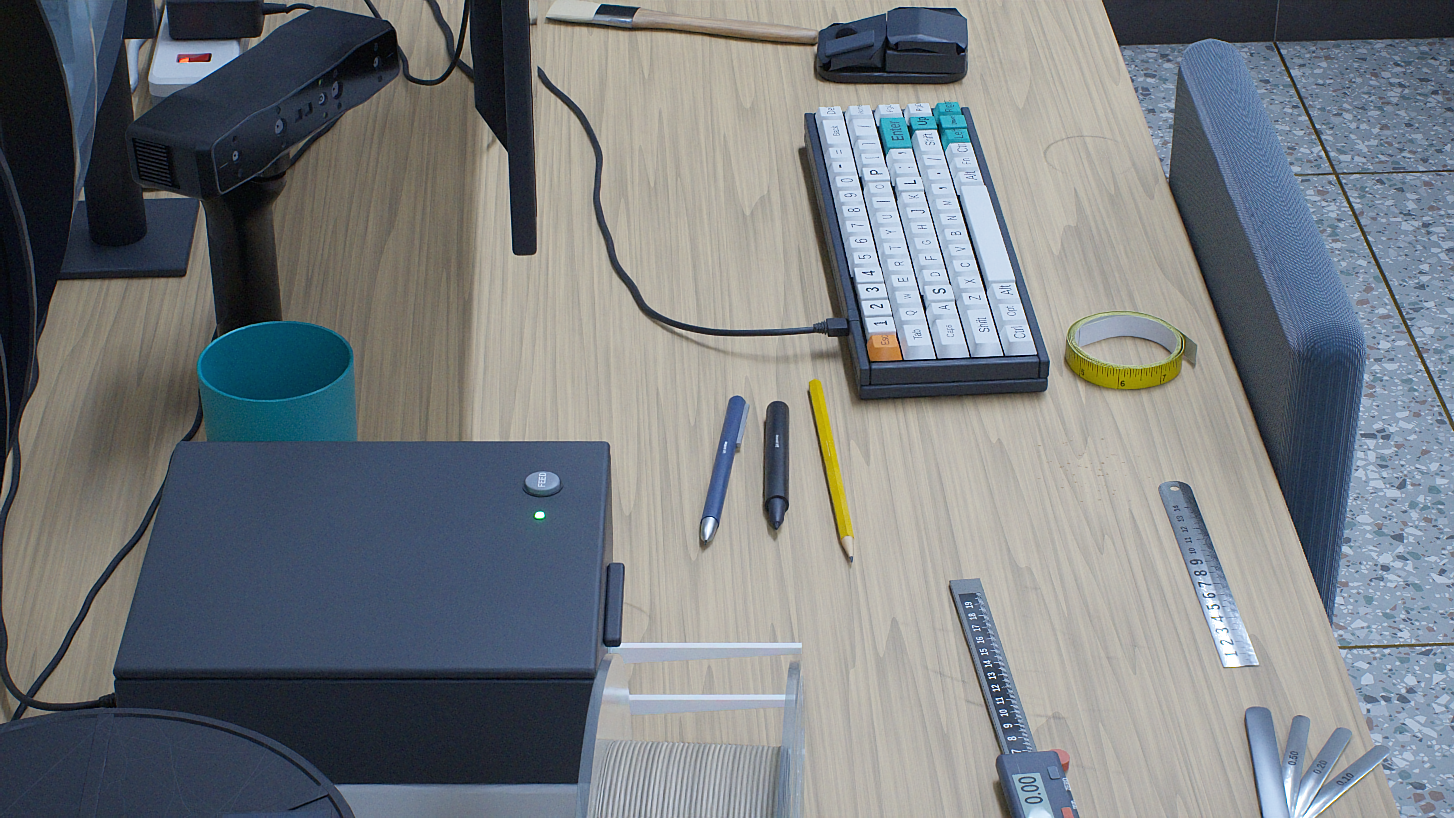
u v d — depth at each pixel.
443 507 1.403
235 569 1.362
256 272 1.722
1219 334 1.793
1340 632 2.791
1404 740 2.658
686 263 1.864
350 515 1.398
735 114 2.032
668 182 1.952
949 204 1.859
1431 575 2.866
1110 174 1.961
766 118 2.028
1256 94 1.868
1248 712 1.484
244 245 1.710
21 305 0.597
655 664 1.524
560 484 1.419
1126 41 3.823
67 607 1.565
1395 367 3.179
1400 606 2.824
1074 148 1.991
